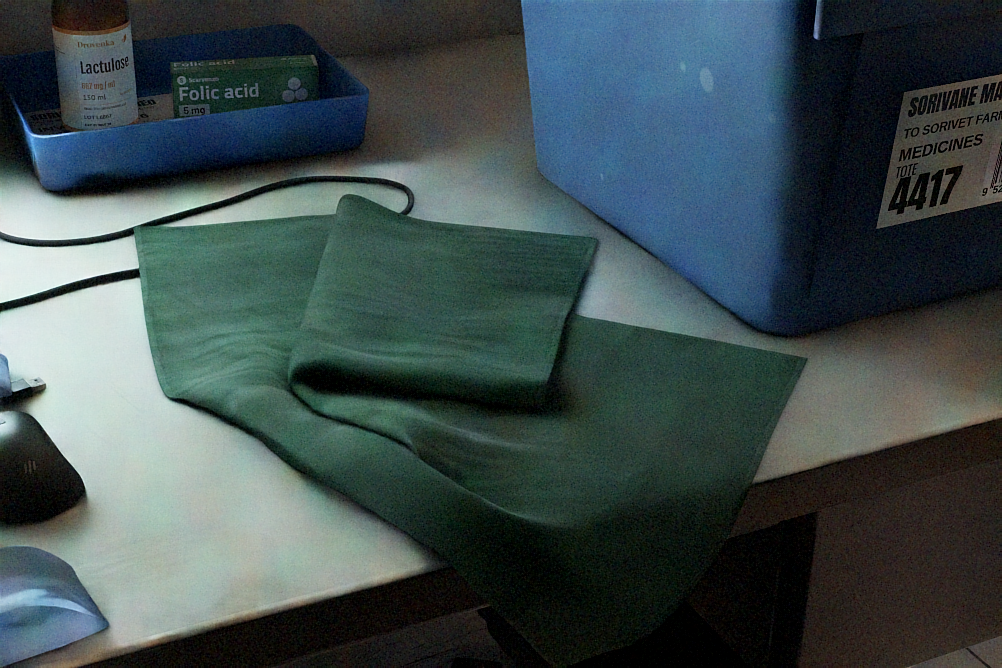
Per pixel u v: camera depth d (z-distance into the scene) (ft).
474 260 3.584
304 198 3.863
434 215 3.795
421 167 4.035
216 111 4.114
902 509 3.125
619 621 2.706
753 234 3.229
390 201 3.858
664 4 3.279
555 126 3.842
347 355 3.087
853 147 3.118
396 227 3.698
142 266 3.504
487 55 4.750
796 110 3.032
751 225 3.227
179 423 2.997
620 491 2.815
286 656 2.577
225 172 3.985
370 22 4.751
